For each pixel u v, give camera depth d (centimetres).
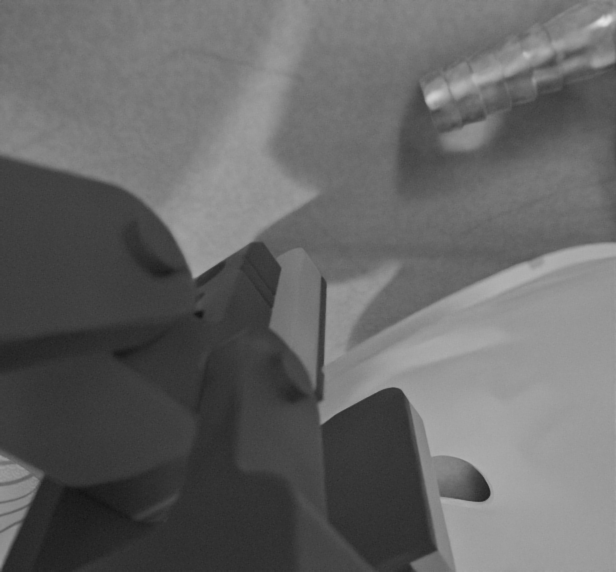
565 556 15.7
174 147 9.8
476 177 10.2
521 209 10.6
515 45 8.2
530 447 14.4
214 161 10.0
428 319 5.8
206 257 11.2
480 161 10.0
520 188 10.3
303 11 8.5
